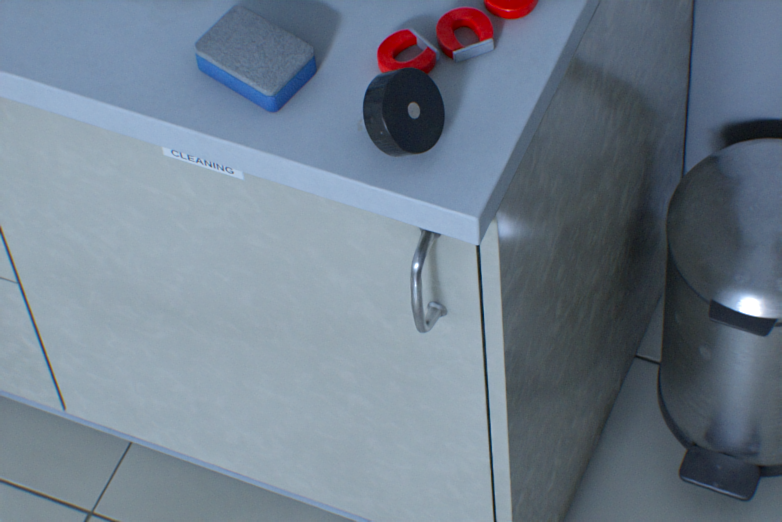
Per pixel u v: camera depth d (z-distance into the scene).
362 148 1.981
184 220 2.218
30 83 2.051
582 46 2.099
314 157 1.979
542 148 2.071
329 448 2.491
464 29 2.051
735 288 2.482
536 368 2.333
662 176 2.681
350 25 2.063
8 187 2.312
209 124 2.007
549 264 2.244
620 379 2.825
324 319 2.262
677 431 2.785
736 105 2.671
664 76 2.510
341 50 2.047
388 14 2.067
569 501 2.744
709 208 2.534
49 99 2.059
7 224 2.378
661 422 2.820
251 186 2.116
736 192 2.537
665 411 2.800
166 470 2.826
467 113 1.996
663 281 2.909
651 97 2.477
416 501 2.508
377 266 2.138
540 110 2.020
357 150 1.980
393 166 1.968
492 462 2.375
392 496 2.522
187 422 2.587
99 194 2.246
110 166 2.193
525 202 2.071
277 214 2.137
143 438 2.672
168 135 2.025
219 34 2.024
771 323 2.471
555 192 2.174
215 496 2.801
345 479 2.537
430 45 2.026
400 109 1.933
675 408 2.761
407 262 2.110
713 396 2.655
